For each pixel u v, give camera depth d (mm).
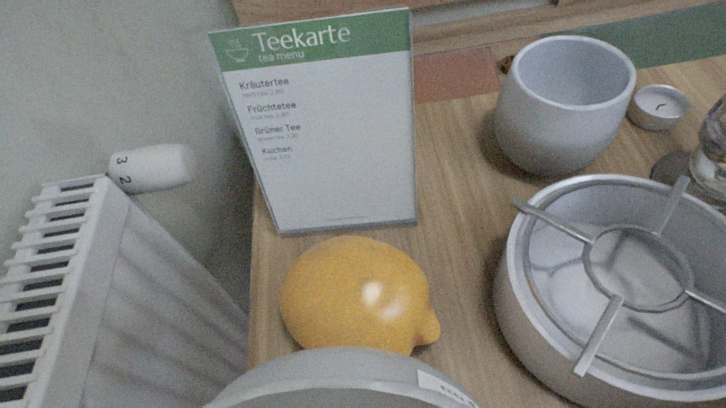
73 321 306
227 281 876
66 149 462
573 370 186
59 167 447
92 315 327
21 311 303
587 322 250
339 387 53
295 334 227
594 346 190
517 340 233
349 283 211
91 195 365
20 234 385
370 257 220
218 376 551
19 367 290
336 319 207
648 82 364
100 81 545
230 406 51
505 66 809
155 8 745
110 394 335
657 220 222
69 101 480
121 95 589
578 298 259
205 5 816
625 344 241
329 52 217
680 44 752
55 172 440
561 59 302
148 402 382
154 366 400
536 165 292
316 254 229
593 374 189
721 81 355
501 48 864
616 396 196
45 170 427
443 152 344
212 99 967
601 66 289
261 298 288
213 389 519
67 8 506
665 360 234
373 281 210
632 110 337
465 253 291
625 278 263
